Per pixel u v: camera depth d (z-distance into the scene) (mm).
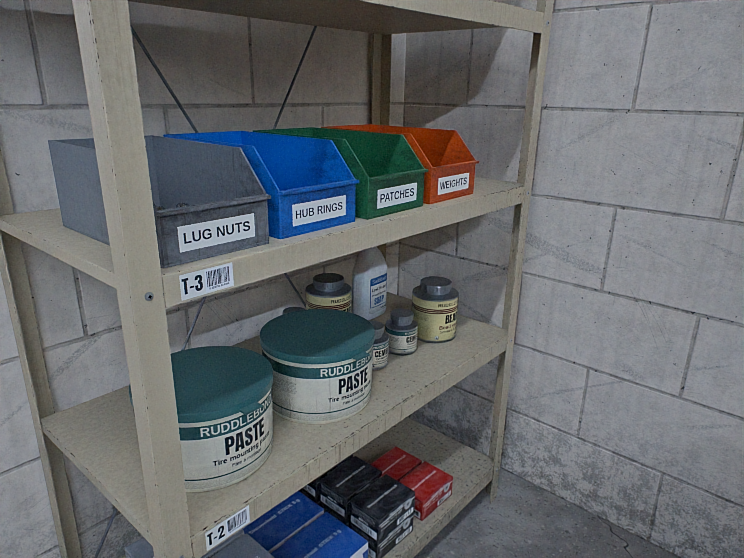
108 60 504
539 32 1090
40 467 1014
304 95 1272
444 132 1101
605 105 1196
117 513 1158
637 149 1175
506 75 1327
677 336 1212
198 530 728
